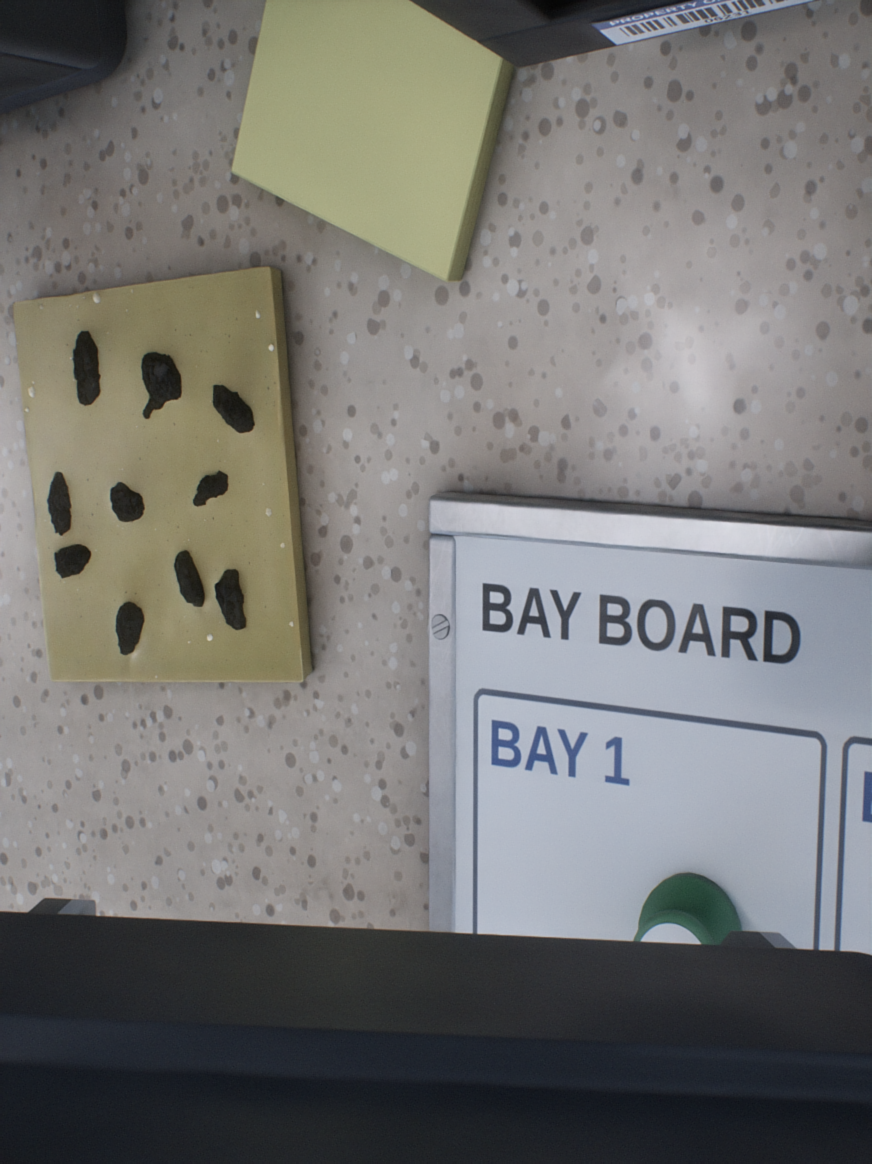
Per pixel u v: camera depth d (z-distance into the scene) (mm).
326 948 133
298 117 409
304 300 428
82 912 192
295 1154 103
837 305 365
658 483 390
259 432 431
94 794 486
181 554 446
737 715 380
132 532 455
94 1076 113
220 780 463
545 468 403
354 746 441
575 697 398
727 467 382
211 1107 109
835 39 356
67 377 457
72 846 493
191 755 467
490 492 411
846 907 375
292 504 432
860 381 365
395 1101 112
